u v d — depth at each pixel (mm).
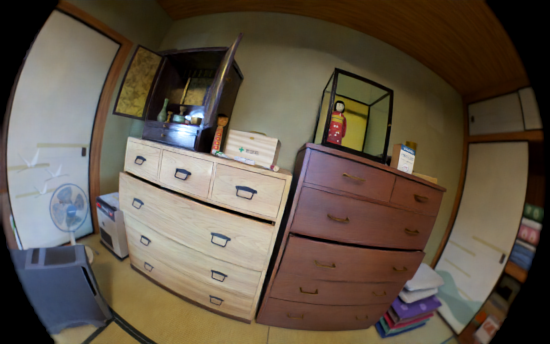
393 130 1030
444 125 955
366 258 628
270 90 1090
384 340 569
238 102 1116
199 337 554
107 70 704
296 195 675
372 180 639
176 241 689
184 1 811
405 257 609
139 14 644
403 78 970
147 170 728
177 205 669
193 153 694
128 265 828
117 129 1044
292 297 720
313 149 656
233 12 1040
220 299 759
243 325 741
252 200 688
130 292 618
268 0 865
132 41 776
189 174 703
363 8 685
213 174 694
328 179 656
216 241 666
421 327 550
